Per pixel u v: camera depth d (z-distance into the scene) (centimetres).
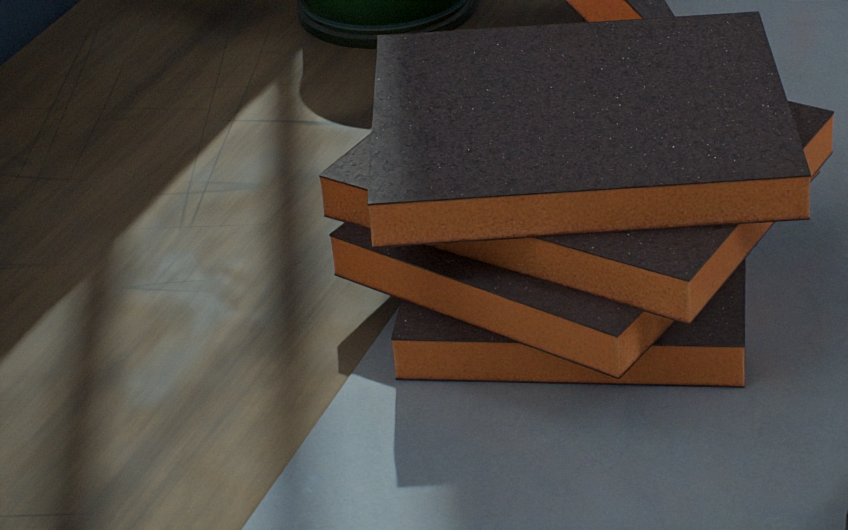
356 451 51.2
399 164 53.0
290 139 65.9
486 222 51.8
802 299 56.1
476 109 55.5
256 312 57.1
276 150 65.3
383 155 53.5
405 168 52.8
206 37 73.0
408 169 52.8
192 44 72.5
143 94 69.3
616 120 54.5
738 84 56.0
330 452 51.2
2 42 74.6
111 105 68.7
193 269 59.3
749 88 55.7
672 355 52.4
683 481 49.5
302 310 57.1
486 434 51.5
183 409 53.3
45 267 59.8
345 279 58.4
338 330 56.1
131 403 53.6
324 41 72.2
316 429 52.1
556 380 53.2
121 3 75.9
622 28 59.4
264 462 51.1
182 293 58.2
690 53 57.8
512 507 48.9
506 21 72.8
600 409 52.2
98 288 58.6
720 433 51.1
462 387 53.3
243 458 51.3
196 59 71.4
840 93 66.6
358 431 51.9
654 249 51.3
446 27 72.1
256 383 54.1
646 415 51.9
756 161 52.2
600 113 54.9
